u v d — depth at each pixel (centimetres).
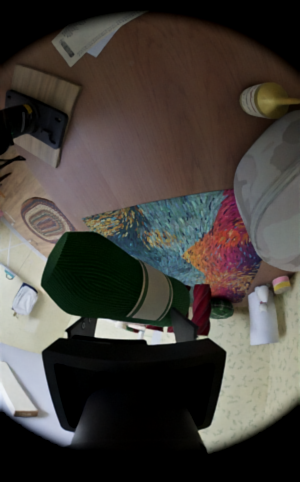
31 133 18.4
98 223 38.6
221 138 16.8
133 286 11.7
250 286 46.9
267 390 30.2
